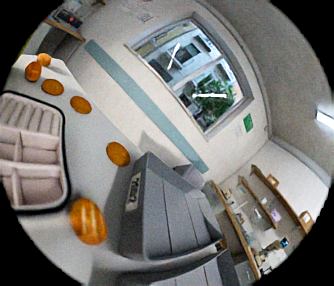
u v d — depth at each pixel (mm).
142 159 153
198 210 222
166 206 144
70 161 68
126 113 994
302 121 425
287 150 858
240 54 748
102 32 510
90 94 841
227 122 1197
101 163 109
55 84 72
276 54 335
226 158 1407
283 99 685
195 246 96
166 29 715
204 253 91
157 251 59
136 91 898
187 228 130
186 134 1161
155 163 184
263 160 1259
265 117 1174
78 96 124
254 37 426
